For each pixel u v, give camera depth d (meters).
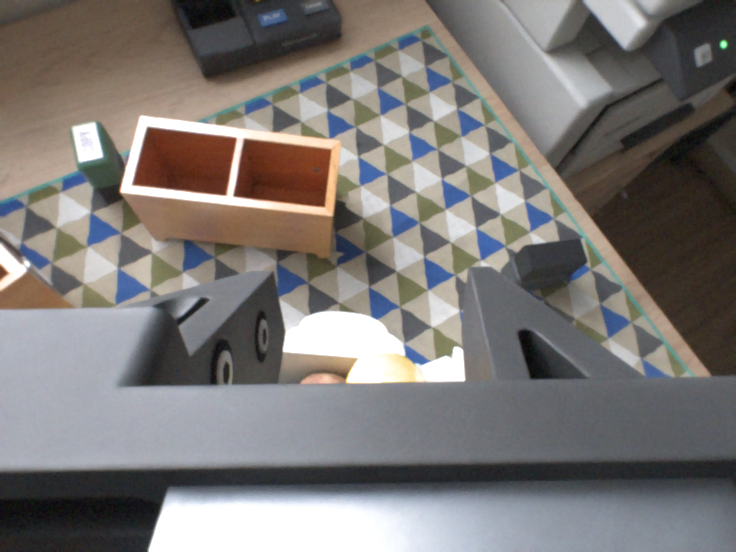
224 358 0.063
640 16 0.478
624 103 0.623
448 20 0.719
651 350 0.549
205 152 0.489
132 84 0.587
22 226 0.519
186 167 0.517
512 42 0.631
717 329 1.390
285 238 0.499
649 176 1.526
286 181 0.529
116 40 0.603
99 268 0.514
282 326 0.101
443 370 0.372
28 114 0.561
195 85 0.595
